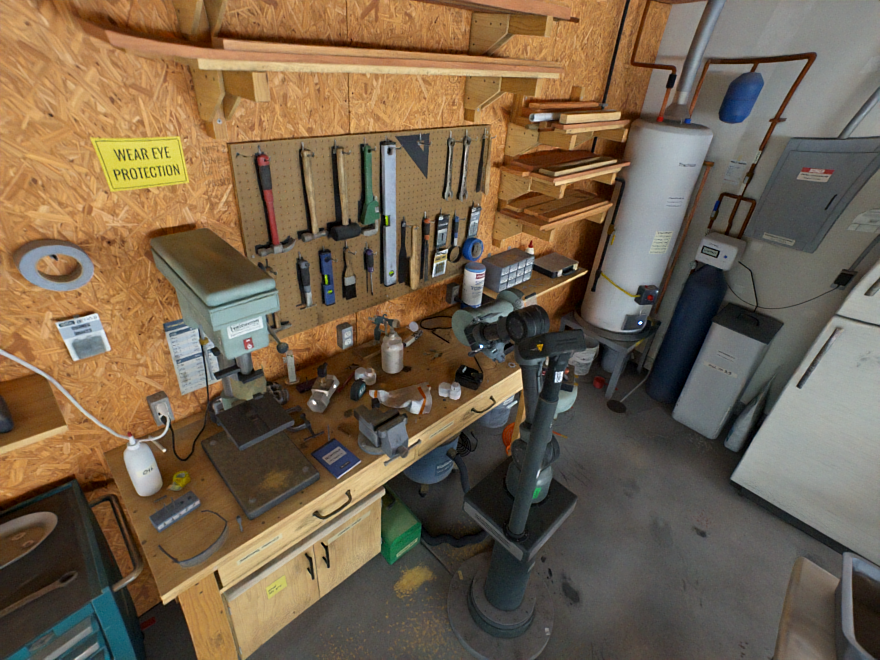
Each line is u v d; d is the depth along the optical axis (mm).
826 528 2451
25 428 1146
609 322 3234
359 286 1981
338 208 1741
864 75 2466
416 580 2149
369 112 1691
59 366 1339
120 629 1314
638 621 2071
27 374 1303
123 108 1191
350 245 1854
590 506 2579
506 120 2235
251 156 1443
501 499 1605
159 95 1228
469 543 2313
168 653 1858
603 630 2025
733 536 2487
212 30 1187
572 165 2278
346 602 2040
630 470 2827
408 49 1693
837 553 2503
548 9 1630
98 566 1260
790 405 2352
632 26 2651
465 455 2810
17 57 1080
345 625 1960
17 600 1234
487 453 2845
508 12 1646
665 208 2779
